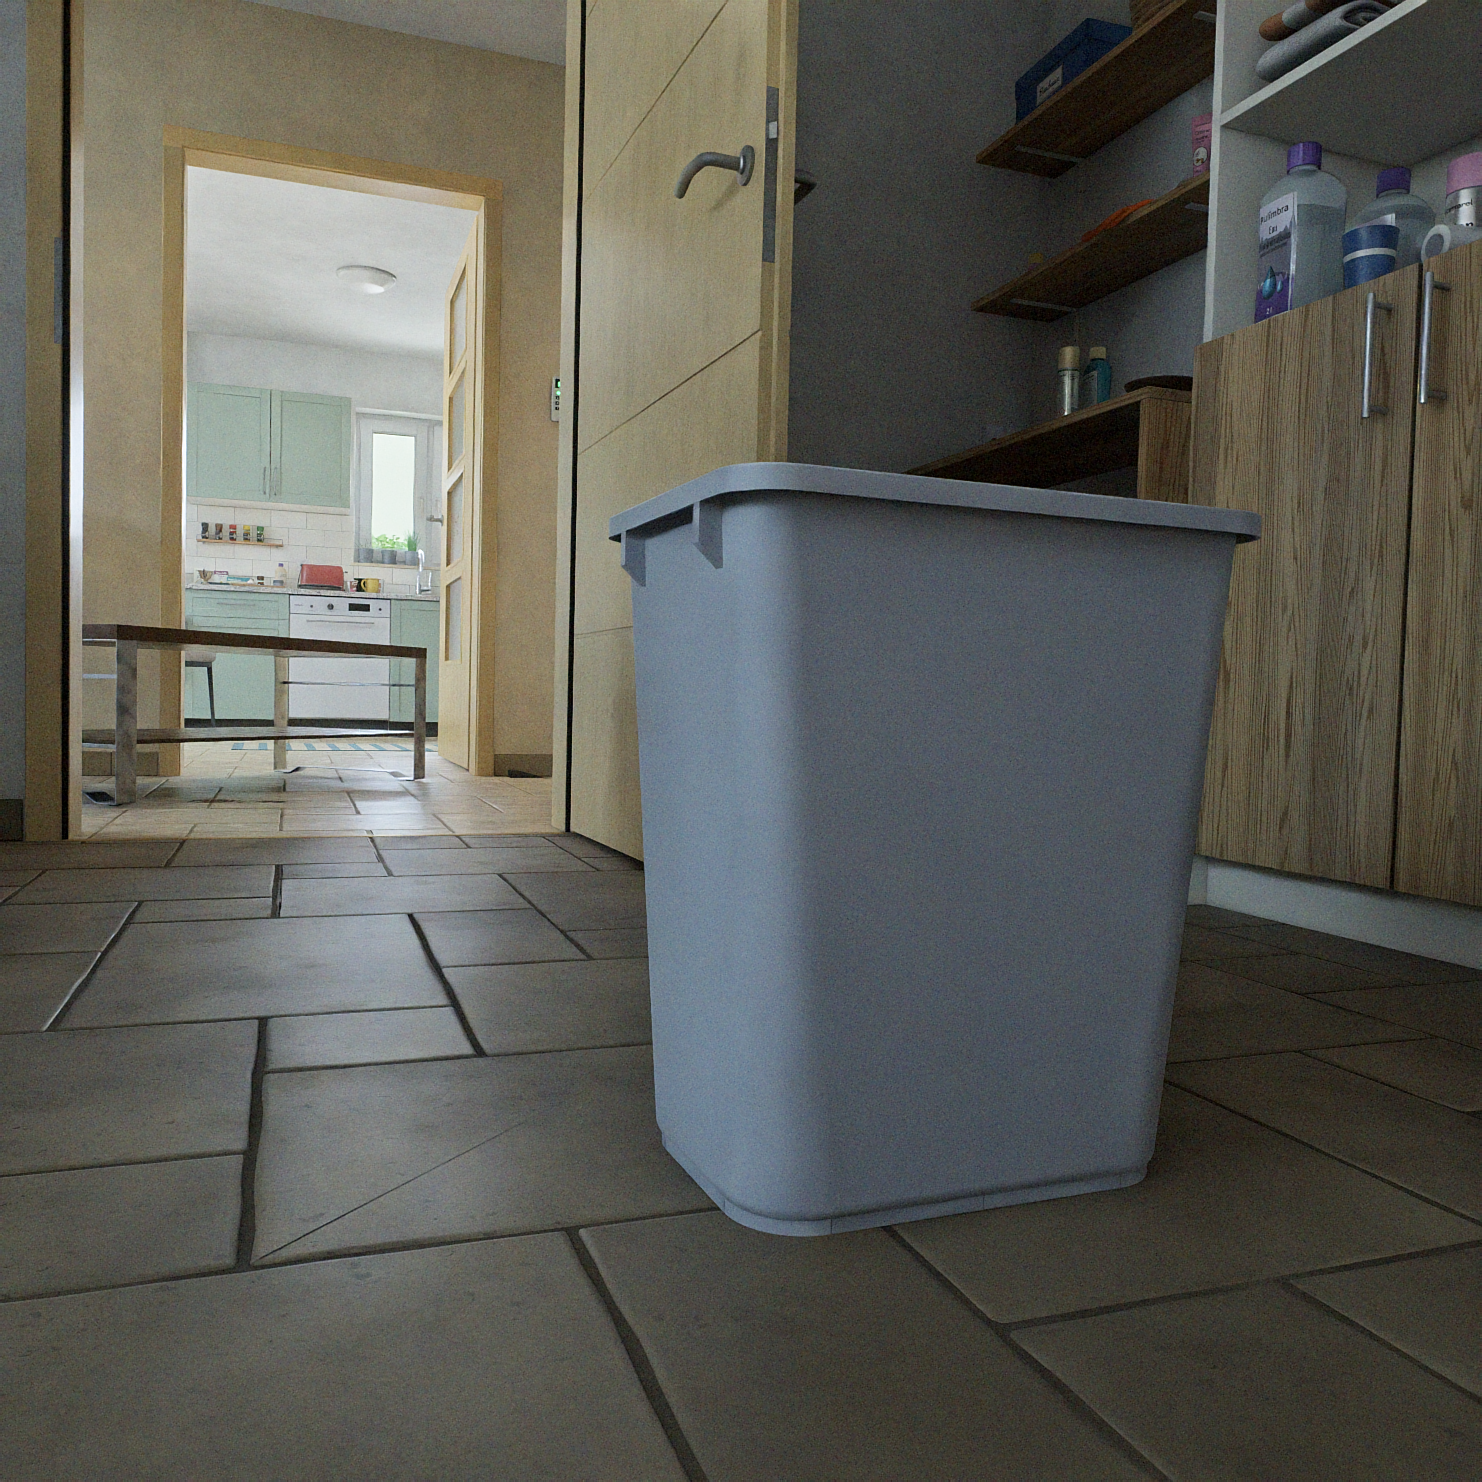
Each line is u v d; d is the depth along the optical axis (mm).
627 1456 486
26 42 2226
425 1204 719
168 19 3904
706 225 1860
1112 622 724
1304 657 1646
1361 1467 491
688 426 1929
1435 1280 654
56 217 2254
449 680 5073
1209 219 1853
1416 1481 482
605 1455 486
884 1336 582
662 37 2066
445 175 4204
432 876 1984
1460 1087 995
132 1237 666
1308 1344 585
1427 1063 1061
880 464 2866
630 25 2240
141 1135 817
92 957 1341
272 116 4022
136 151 3891
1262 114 1794
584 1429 503
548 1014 1151
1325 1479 482
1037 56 2958
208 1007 1145
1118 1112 759
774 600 645
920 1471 481
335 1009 1149
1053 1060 736
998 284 2950
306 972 1296
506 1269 640
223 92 3969
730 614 668
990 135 2924
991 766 701
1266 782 1708
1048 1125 739
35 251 2245
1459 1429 518
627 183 2250
